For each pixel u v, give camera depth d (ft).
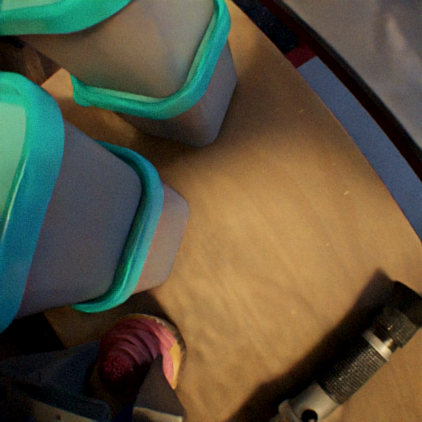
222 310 0.791
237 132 0.841
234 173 0.829
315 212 0.773
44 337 0.825
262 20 3.936
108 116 0.933
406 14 0.947
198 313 0.802
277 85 0.835
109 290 0.558
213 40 0.542
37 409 0.333
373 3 0.979
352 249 0.743
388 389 0.674
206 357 0.783
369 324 0.710
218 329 0.786
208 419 0.759
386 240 0.728
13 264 0.269
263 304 0.772
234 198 0.820
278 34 3.861
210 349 0.784
